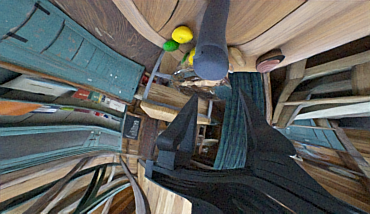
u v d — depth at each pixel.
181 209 1.009
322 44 0.222
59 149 0.984
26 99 1.032
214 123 3.842
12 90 1.013
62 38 0.918
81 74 0.942
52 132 0.955
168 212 1.128
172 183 0.078
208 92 0.275
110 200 1.415
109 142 1.327
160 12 0.192
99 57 1.041
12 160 0.910
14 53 0.820
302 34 0.202
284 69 0.916
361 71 0.661
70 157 1.166
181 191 0.056
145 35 0.259
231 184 0.071
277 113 0.733
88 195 0.954
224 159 1.017
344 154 2.017
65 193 1.248
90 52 0.997
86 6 0.838
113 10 0.760
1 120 1.005
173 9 0.182
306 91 0.719
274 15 0.176
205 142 3.022
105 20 0.854
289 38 0.204
